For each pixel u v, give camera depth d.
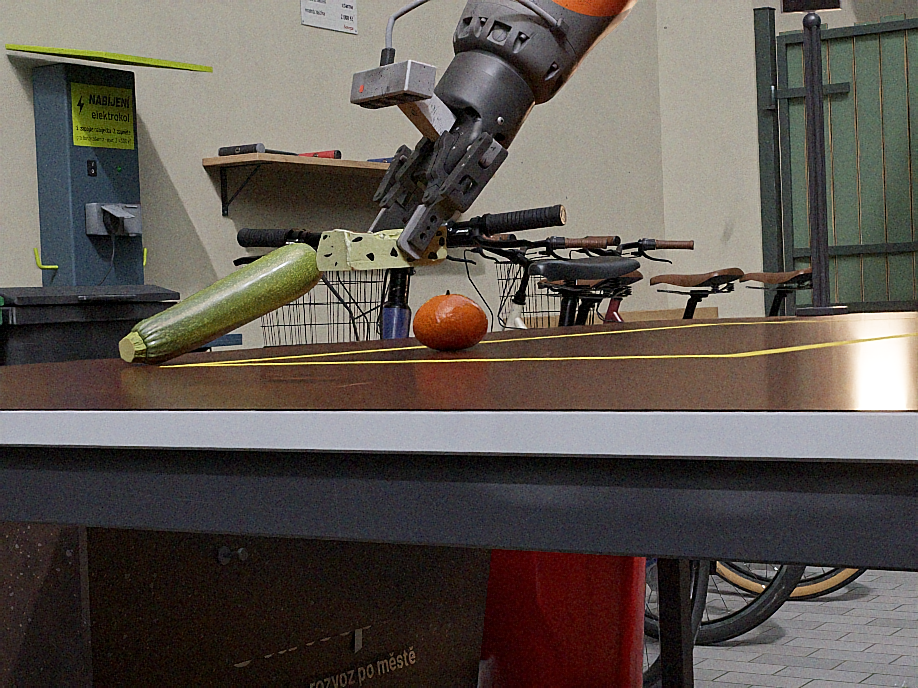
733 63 7.329
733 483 0.628
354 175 5.560
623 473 0.653
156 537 1.895
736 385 0.769
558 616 2.664
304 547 2.126
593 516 0.661
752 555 0.625
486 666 2.741
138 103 4.740
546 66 1.330
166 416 0.770
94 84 4.390
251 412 0.743
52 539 1.832
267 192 5.209
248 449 0.745
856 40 7.073
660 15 7.506
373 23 5.699
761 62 7.280
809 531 0.612
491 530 0.688
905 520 0.592
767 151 7.283
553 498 0.671
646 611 4.247
